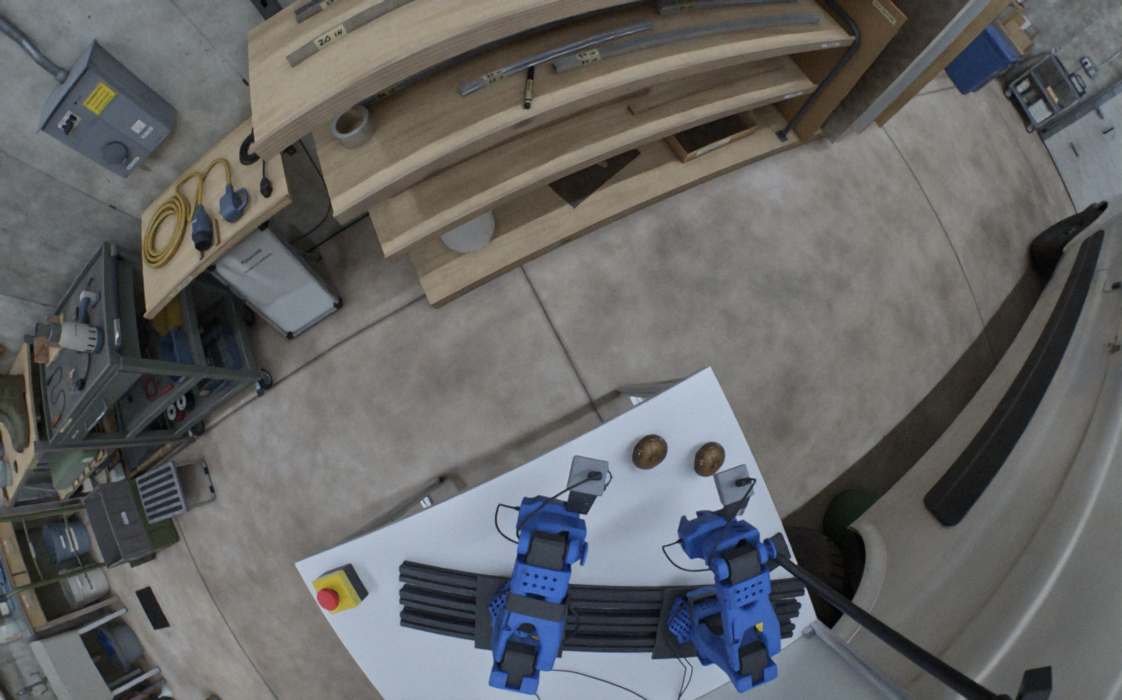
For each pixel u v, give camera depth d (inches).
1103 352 19.15
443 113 32.50
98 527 39.99
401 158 31.91
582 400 59.51
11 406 19.43
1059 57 42.63
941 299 62.04
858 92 48.70
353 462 58.05
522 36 33.58
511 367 60.05
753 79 46.69
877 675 14.10
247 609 53.69
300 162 43.40
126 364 27.51
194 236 27.80
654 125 45.24
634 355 60.34
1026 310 62.23
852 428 58.91
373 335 60.54
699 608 18.33
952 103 70.10
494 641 14.69
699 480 23.97
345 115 30.88
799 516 57.13
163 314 41.44
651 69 33.28
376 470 57.95
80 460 31.86
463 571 23.05
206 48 20.96
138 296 40.64
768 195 63.92
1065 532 12.24
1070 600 8.01
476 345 60.42
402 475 57.92
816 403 59.47
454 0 20.97
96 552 52.52
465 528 23.54
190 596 53.21
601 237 62.57
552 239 59.13
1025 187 67.67
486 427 58.95
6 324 19.15
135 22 12.99
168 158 27.99
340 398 59.28
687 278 61.85
